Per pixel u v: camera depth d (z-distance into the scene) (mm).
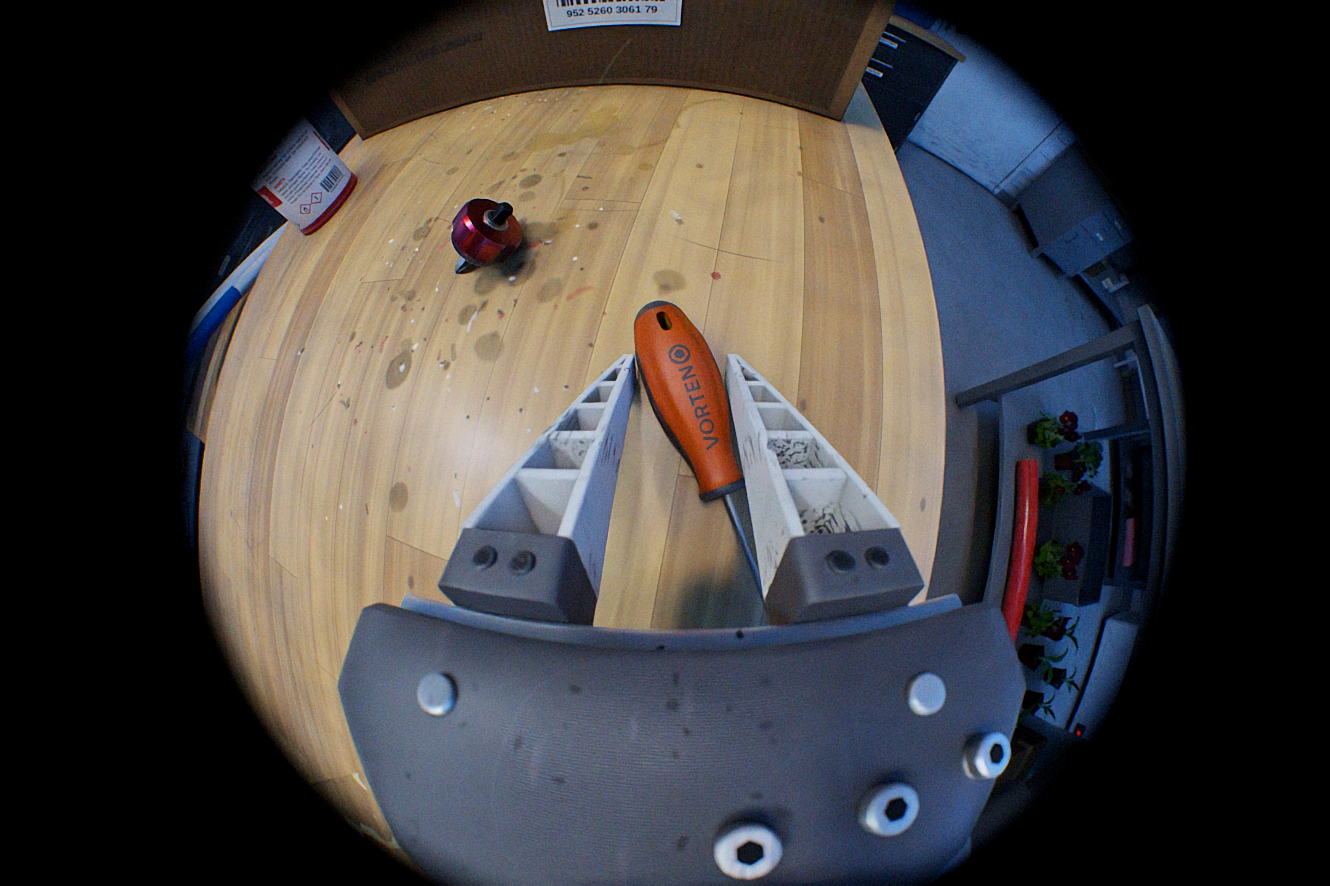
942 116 1103
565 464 81
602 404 90
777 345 141
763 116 170
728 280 145
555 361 135
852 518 63
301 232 136
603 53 138
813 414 138
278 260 136
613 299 140
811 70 136
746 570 128
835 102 159
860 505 60
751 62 140
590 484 64
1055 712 925
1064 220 975
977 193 1427
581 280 141
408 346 132
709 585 126
